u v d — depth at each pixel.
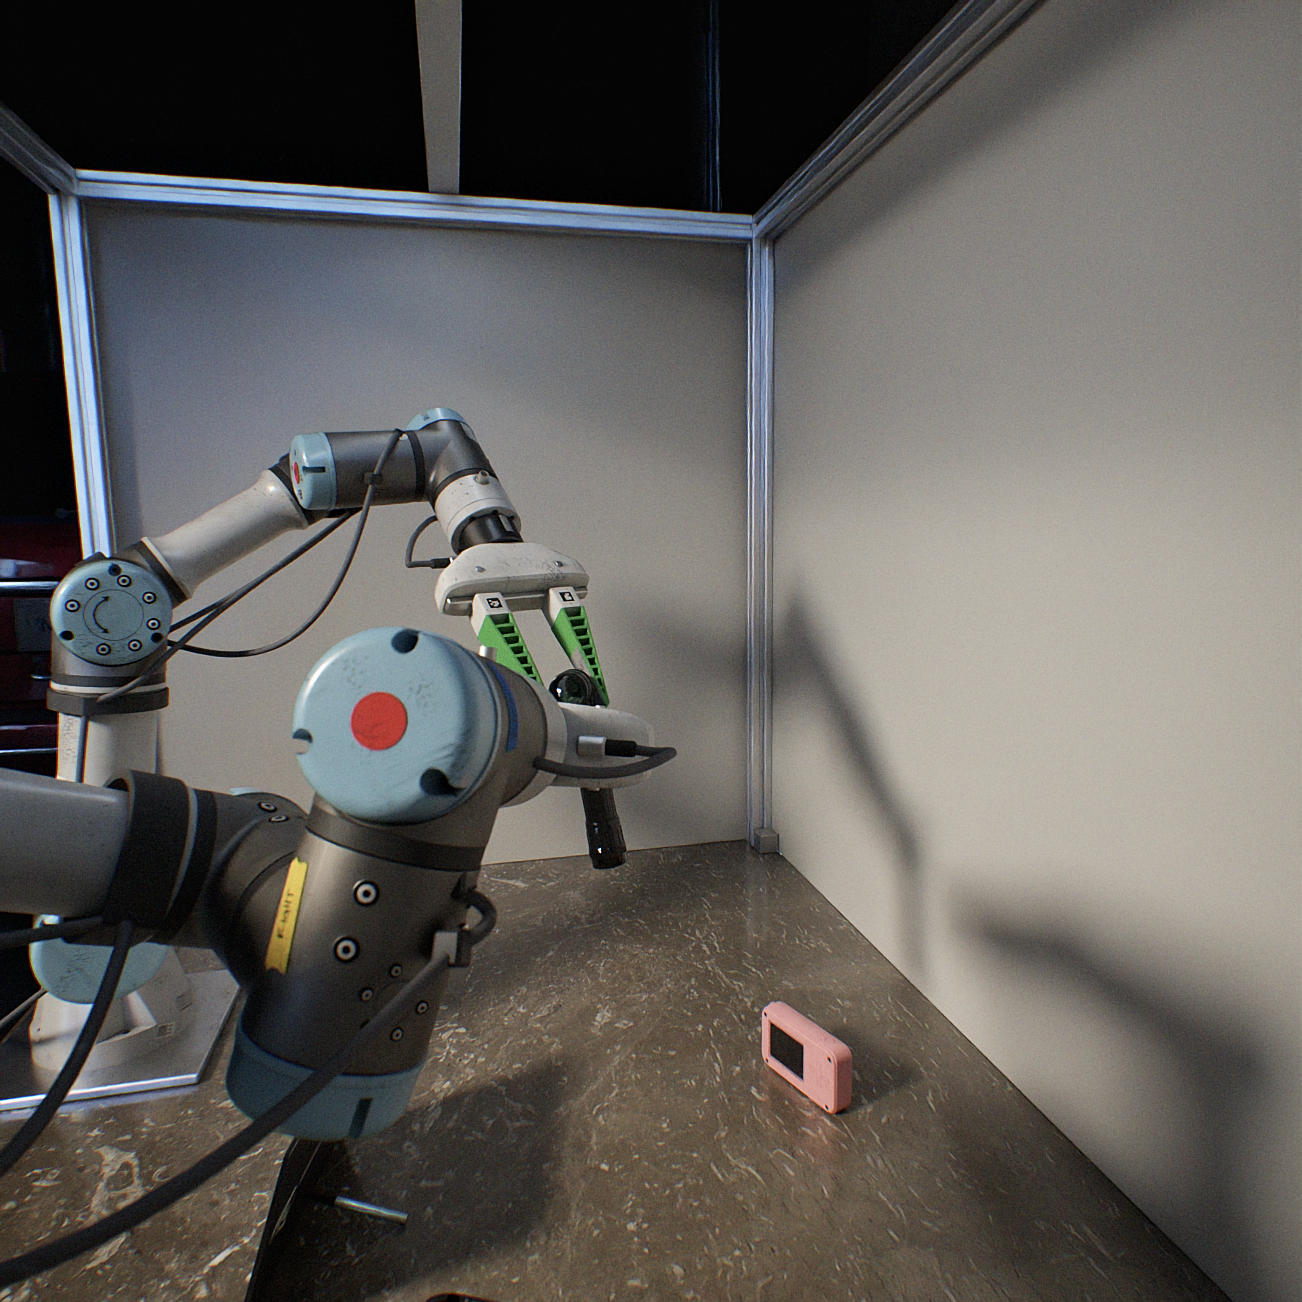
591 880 1.131
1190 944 0.529
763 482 1.185
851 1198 0.593
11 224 8.752
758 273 1.142
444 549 1.125
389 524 1.106
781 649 1.178
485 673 0.284
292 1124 0.265
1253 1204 0.494
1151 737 0.552
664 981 0.878
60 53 8.658
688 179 12.093
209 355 1.037
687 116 10.089
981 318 0.709
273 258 1.040
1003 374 0.684
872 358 0.893
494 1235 0.566
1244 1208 0.500
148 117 8.881
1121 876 0.583
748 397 1.179
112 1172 0.626
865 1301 0.514
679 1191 0.601
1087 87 0.583
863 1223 0.571
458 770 0.263
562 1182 0.611
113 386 1.019
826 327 0.997
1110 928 0.595
